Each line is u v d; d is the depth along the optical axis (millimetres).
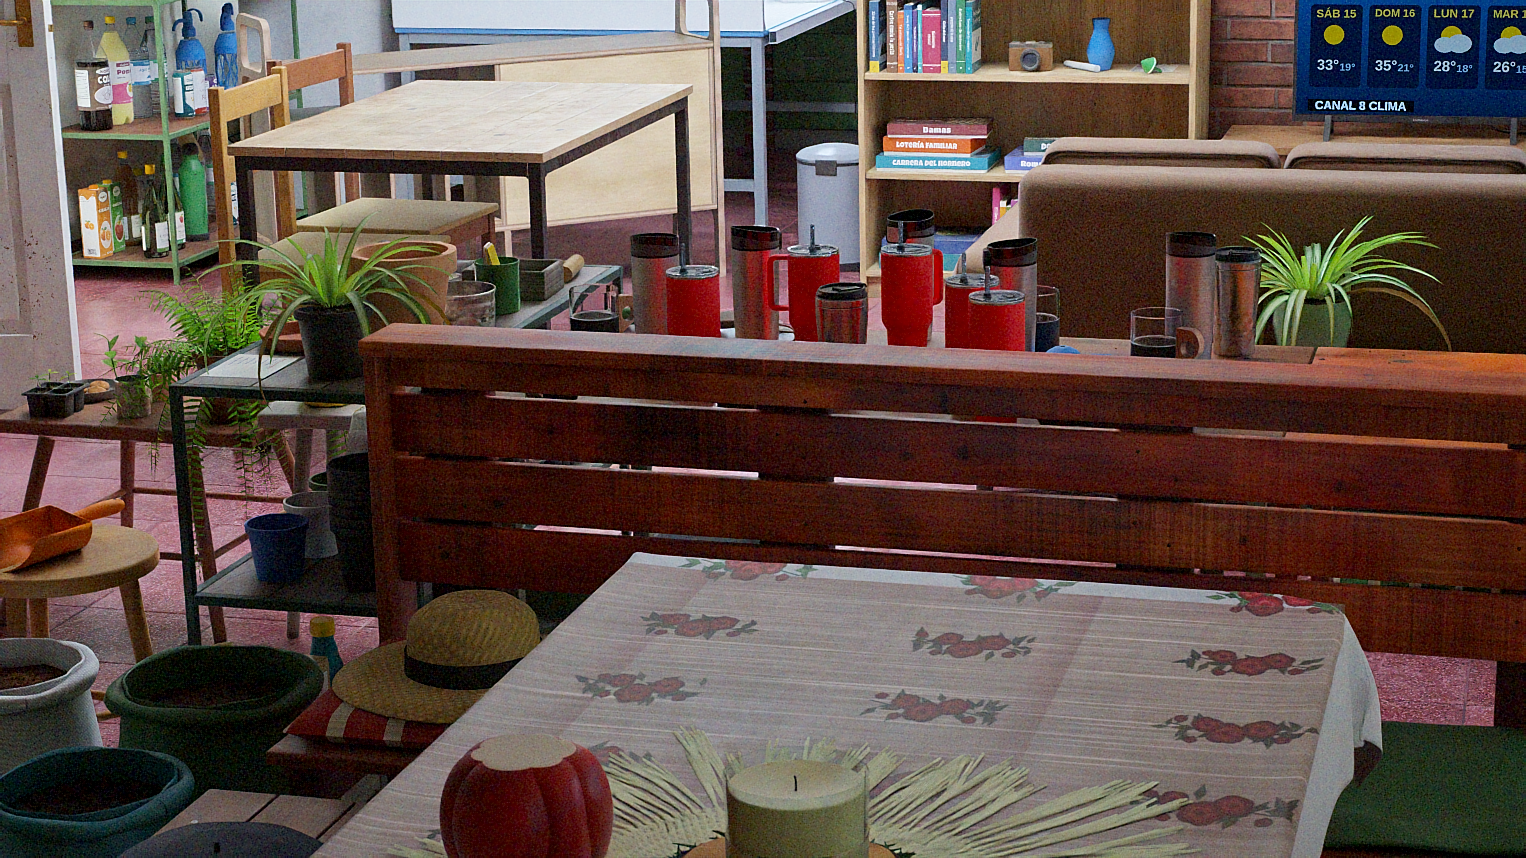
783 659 3006
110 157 9401
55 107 7115
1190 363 3694
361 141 6708
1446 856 3259
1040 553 3774
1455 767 3509
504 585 4020
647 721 2831
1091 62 8280
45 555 4458
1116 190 5892
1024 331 3972
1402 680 5129
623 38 8817
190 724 3920
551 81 8485
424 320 4181
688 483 3898
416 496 4025
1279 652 2992
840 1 10058
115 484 6630
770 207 10085
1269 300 5855
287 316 4090
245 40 8293
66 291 7218
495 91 7539
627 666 2994
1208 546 3704
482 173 6541
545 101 7323
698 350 3829
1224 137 8179
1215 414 3657
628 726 2818
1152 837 2516
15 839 3653
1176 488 3697
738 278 4429
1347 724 3021
